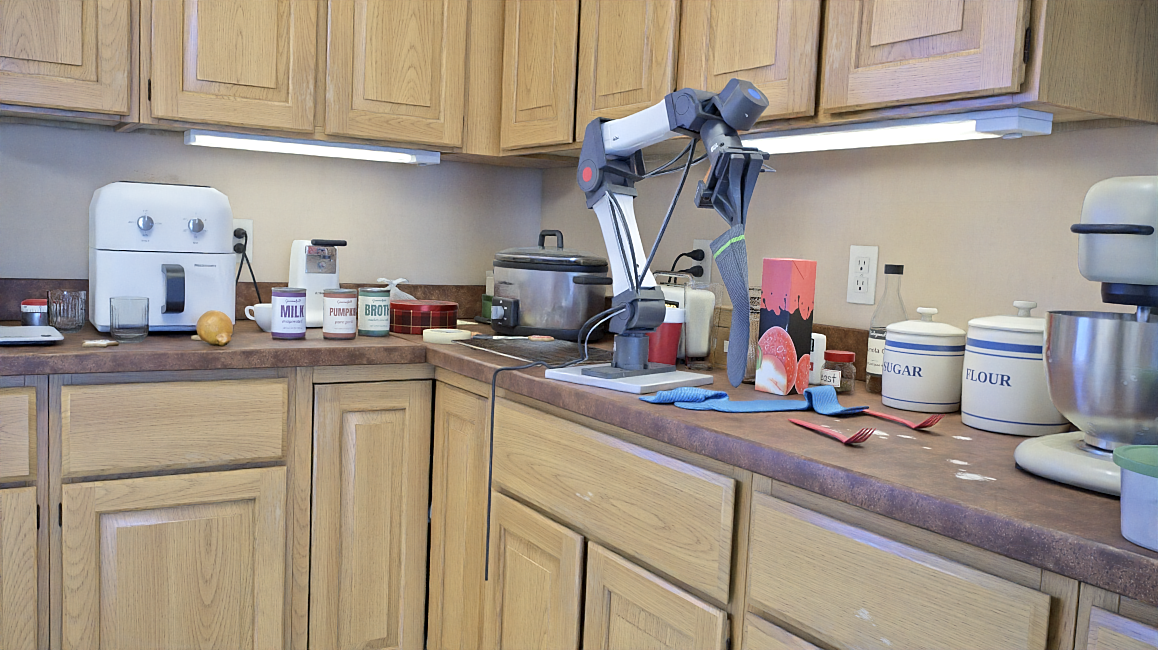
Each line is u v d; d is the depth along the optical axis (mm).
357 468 2158
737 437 1298
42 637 1857
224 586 2007
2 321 2268
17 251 2292
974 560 1026
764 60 1686
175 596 1958
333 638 2169
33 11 1980
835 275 1988
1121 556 861
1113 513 988
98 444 1854
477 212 2902
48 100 2009
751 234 2201
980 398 1424
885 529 1125
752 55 1712
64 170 2326
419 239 2814
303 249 2428
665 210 2472
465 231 2888
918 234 1813
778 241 2127
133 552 1908
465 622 2119
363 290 2290
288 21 2251
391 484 2205
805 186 2057
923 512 1040
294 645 2121
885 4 1462
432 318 2400
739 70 1742
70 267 2353
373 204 2732
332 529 2141
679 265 2426
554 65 2298
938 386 1553
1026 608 952
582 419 1683
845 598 1150
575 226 2841
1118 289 1092
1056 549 913
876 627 1111
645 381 1663
